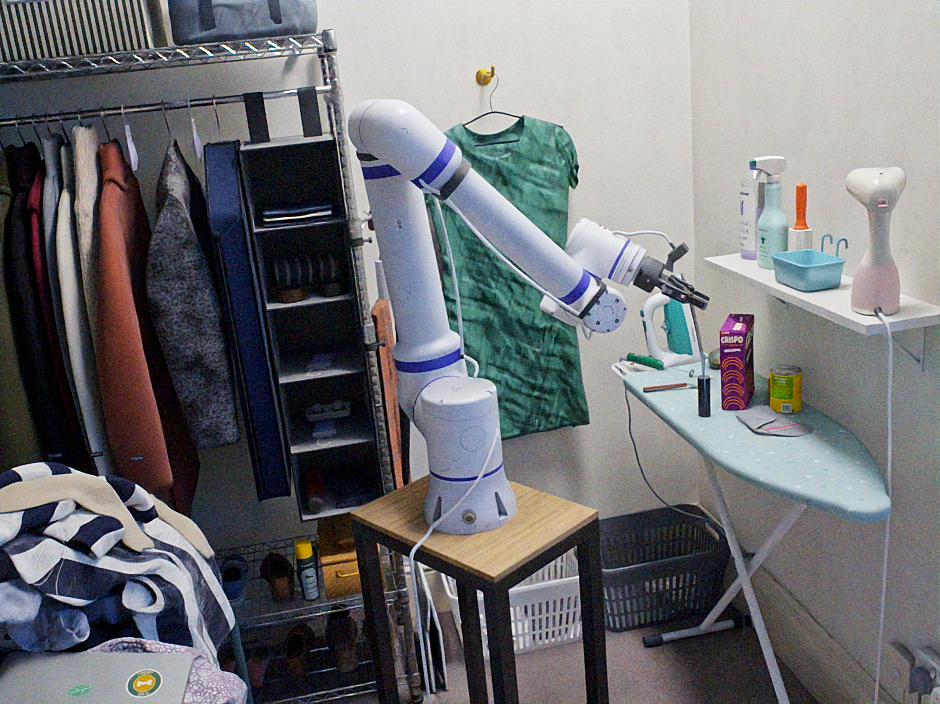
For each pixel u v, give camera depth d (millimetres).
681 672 2668
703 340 2948
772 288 2067
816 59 2090
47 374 2061
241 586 2535
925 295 1837
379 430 2384
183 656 1503
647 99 2745
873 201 1715
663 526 3128
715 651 2745
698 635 2828
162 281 2085
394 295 1959
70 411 2114
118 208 2159
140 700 1425
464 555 1792
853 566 2256
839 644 2367
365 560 2028
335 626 2607
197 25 2086
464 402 1811
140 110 2206
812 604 2490
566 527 1860
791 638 2596
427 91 2614
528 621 2786
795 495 1872
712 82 2617
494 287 2725
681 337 2693
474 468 1854
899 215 1881
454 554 1799
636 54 2700
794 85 2197
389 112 1707
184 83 2483
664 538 3175
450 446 1840
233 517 2866
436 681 2736
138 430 2076
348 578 2509
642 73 2720
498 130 2685
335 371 2373
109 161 2160
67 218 2062
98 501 1648
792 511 2111
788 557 2589
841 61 1997
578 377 2846
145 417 2076
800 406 2256
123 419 2058
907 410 1951
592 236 2045
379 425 2380
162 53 2226
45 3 1992
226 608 1833
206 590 1803
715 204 2716
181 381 2152
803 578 2519
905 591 2054
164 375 2463
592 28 2654
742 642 2758
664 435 3084
